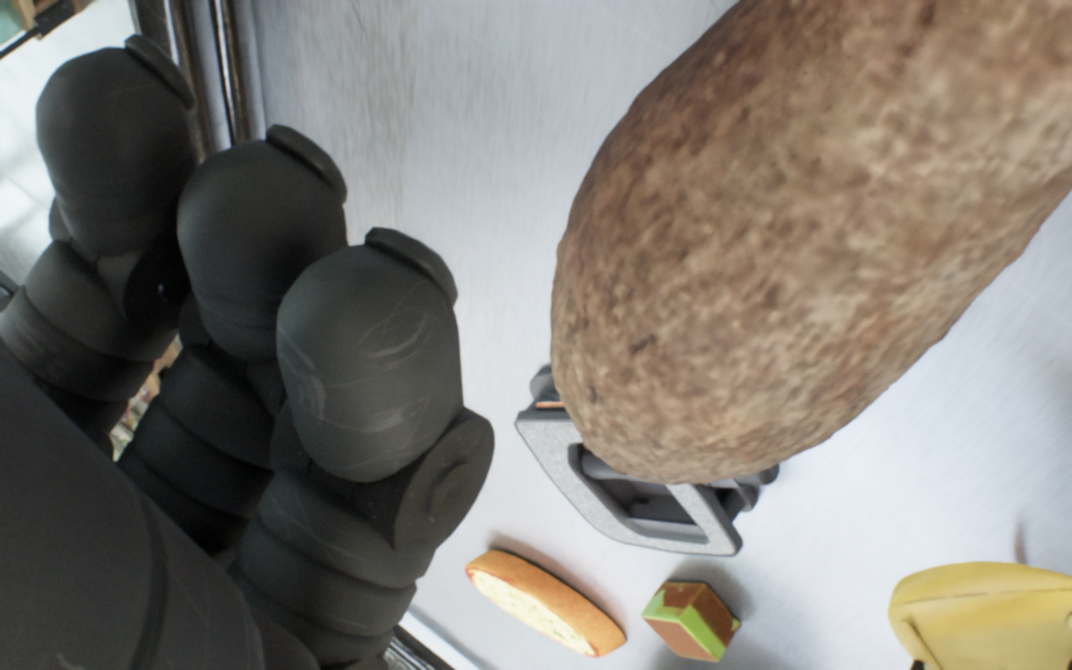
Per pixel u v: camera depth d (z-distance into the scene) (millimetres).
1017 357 283
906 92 168
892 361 221
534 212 382
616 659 692
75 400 128
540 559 643
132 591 50
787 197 192
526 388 488
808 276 200
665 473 287
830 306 203
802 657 509
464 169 391
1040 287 261
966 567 292
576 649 666
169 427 122
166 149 115
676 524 441
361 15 385
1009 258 200
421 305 100
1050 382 281
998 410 302
